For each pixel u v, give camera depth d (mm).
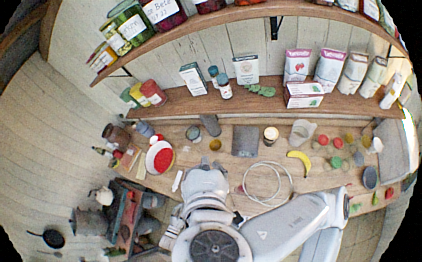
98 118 1110
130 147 1118
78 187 842
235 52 414
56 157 675
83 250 629
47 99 583
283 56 364
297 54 277
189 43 418
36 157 483
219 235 83
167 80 635
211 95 518
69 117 809
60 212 584
